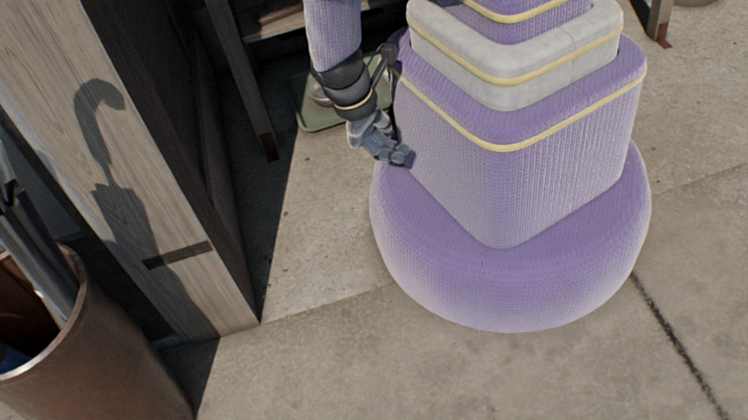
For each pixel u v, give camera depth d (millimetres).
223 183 1311
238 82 1360
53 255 680
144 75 853
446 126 914
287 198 1414
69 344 718
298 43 1805
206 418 1069
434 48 904
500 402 1020
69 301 736
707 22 1674
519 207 944
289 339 1161
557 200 992
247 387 1102
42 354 687
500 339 1102
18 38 637
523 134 824
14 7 610
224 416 1068
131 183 841
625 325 1081
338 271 1256
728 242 1165
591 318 1102
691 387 980
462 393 1041
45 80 686
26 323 887
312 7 644
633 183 1076
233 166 1514
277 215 1383
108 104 738
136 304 1062
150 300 1054
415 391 1056
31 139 747
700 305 1082
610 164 1019
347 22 667
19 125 727
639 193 1069
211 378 1124
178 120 1077
